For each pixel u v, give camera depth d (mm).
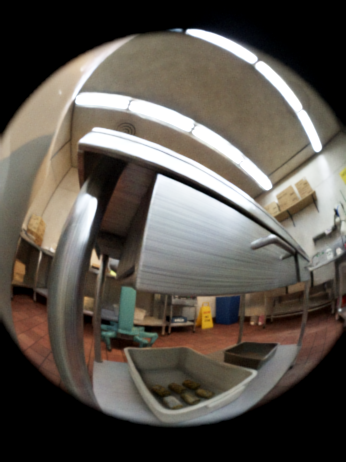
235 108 1372
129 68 724
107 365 332
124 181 198
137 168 175
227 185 191
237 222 173
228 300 2609
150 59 603
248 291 135
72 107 1089
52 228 1905
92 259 2182
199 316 2505
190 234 126
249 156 2212
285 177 2345
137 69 779
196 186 159
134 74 872
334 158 758
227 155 2267
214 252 131
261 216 215
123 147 123
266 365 270
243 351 562
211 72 819
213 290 113
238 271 138
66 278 79
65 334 54
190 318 2583
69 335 57
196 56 534
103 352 688
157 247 105
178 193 140
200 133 1940
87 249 105
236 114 1476
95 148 109
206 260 123
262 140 1780
